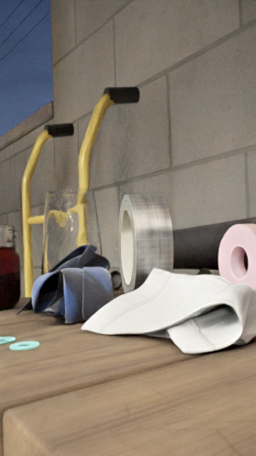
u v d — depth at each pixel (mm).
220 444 158
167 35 1155
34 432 178
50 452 162
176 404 199
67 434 173
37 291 415
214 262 718
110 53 1381
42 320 456
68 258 538
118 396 213
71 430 177
